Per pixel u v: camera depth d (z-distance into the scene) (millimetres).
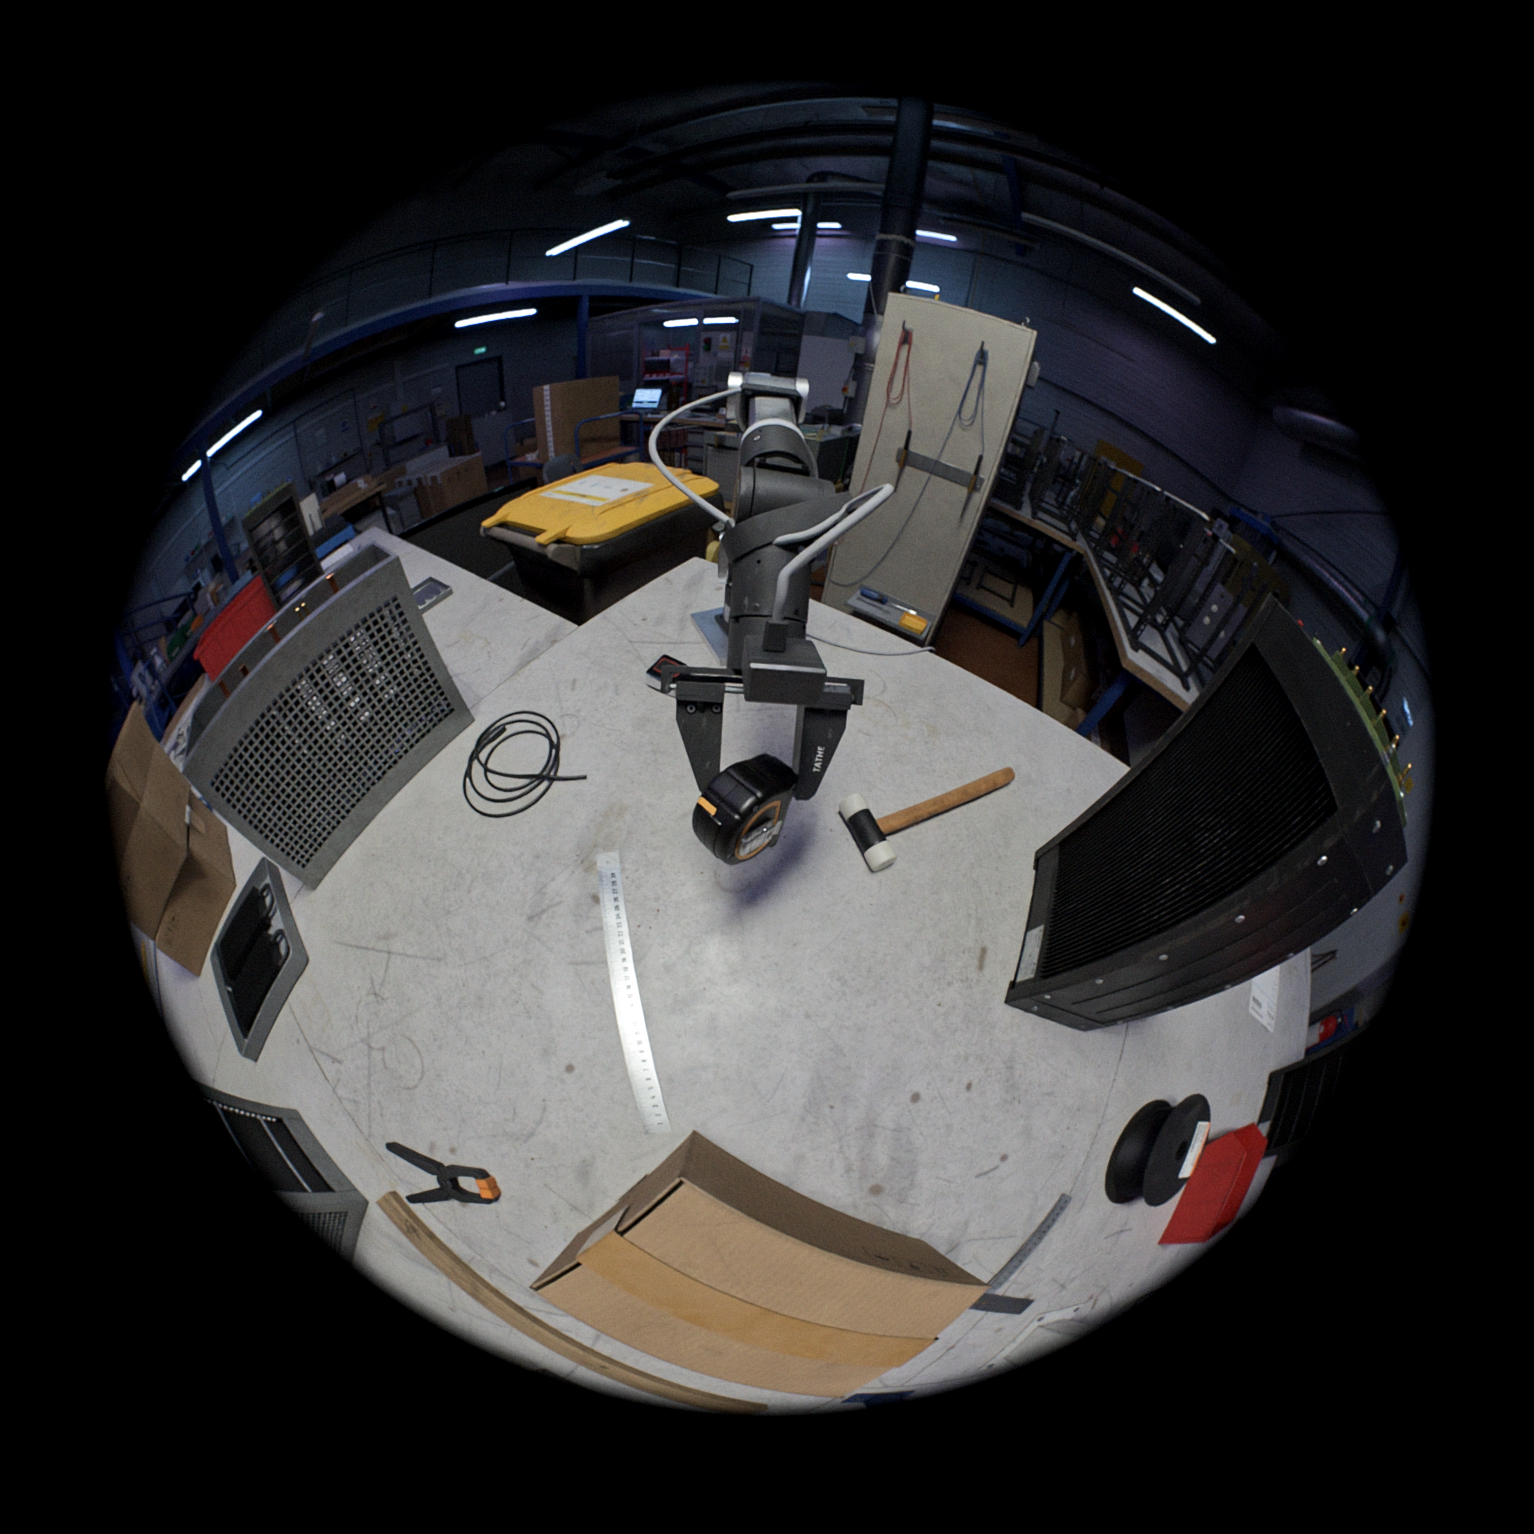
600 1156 242
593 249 3422
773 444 267
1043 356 3937
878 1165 260
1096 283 2029
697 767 296
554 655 660
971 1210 207
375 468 3544
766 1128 287
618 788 513
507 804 475
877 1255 133
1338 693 70
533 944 374
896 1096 312
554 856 443
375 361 2139
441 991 311
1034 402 4721
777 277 4833
